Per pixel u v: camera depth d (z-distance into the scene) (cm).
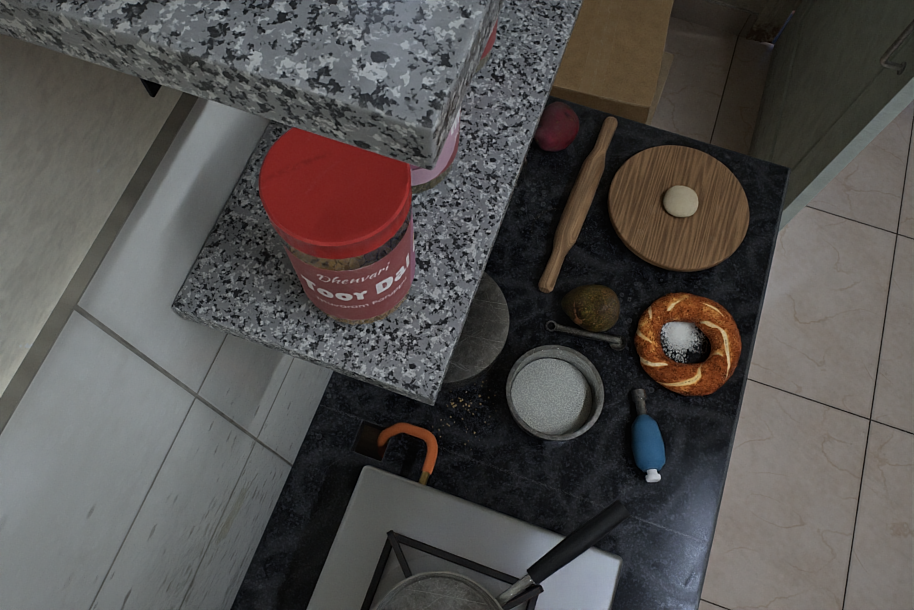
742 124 225.2
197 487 68.4
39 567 45.9
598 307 103.4
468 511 90.9
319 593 87.1
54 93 34.8
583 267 114.3
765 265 115.1
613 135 123.3
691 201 112.3
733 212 114.3
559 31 60.5
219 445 70.4
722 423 105.8
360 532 89.7
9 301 36.6
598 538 75.6
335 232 37.8
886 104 129.0
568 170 120.6
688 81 230.7
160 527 62.9
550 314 111.3
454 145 51.8
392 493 91.4
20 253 36.2
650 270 114.3
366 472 92.3
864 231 212.6
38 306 38.9
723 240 112.5
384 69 19.7
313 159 39.4
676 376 104.1
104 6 20.2
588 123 124.0
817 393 194.6
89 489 48.7
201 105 46.3
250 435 78.8
